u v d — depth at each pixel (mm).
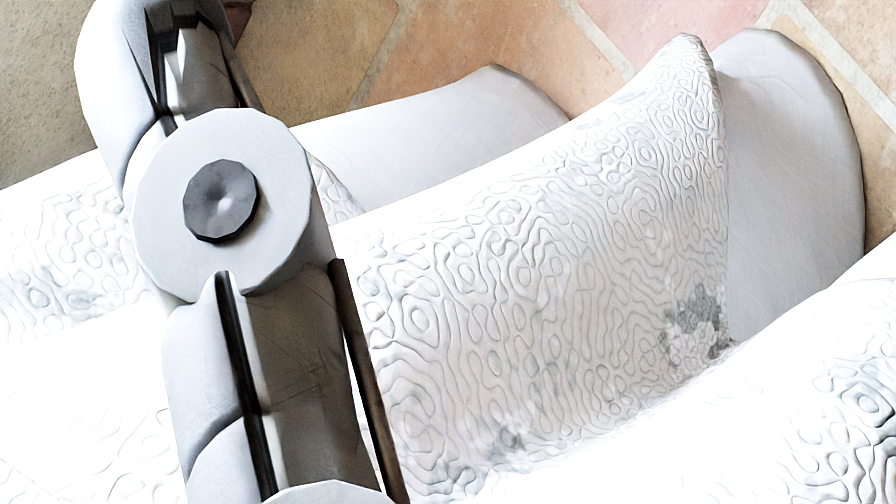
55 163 1218
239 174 129
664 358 685
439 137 950
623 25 1072
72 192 684
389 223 600
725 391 532
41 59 1114
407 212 616
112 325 501
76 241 655
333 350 127
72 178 699
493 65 1117
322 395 123
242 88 144
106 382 458
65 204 672
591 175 711
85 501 404
